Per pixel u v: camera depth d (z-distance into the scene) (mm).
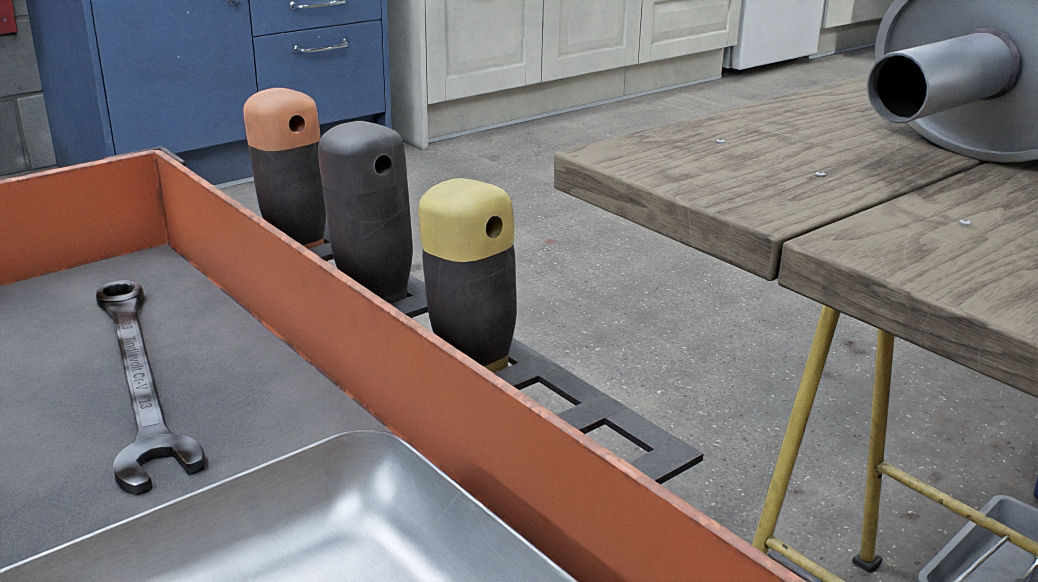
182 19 2570
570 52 3488
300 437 386
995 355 544
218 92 2707
